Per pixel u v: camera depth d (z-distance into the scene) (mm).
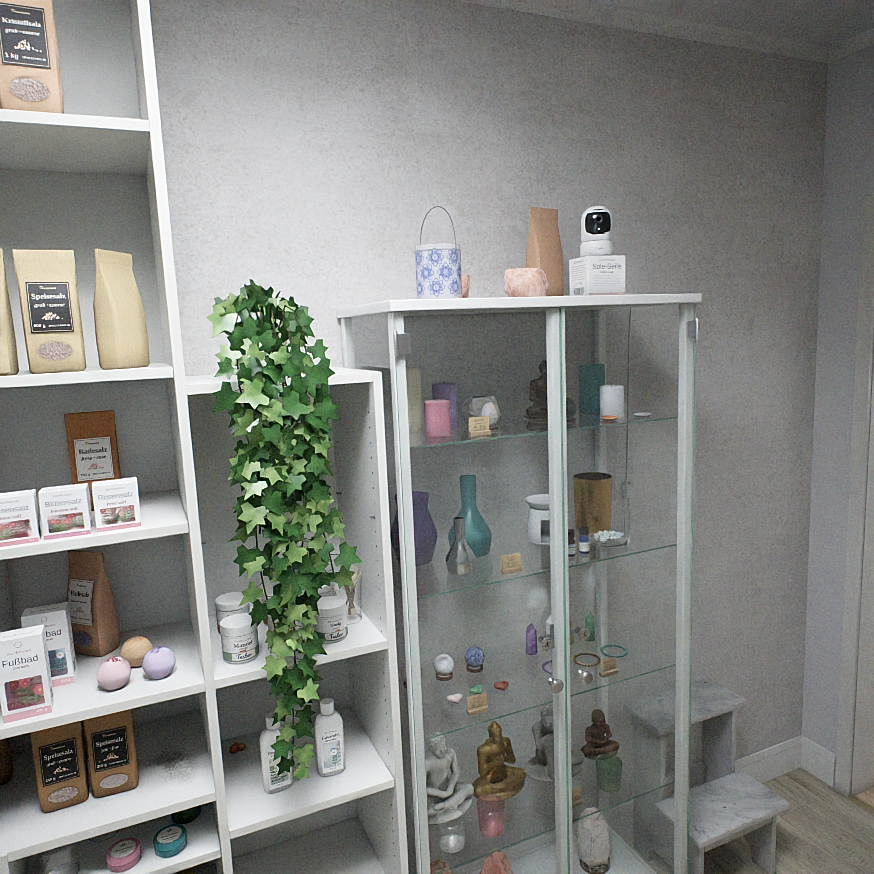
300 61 1574
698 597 2288
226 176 1539
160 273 1315
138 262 1481
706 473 2236
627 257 2008
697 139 2061
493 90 1776
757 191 2182
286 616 1301
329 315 1671
